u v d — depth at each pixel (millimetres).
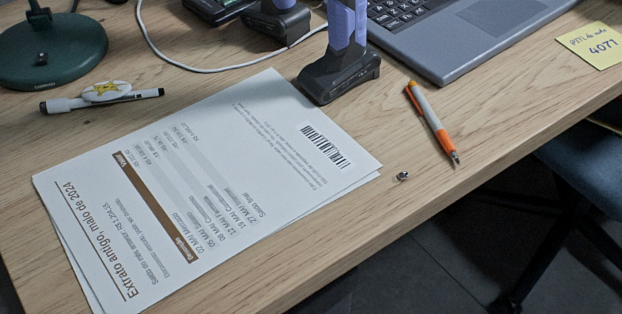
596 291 1376
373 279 1414
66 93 739
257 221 594
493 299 1369
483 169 640
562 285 1389
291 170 639
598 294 1371
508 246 1466
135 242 580
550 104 701
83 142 680
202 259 565
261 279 551
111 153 663
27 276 560
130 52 792
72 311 534
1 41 786
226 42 802
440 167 639
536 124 679
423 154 652
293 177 632
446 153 652
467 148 657
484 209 1545
